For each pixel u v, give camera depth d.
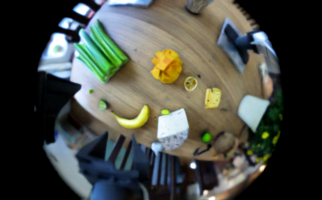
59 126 0.592
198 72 0.220
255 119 0.148
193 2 0.078
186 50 0.195
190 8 0.109
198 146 0.372
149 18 0.150
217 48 0.180
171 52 0.191
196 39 0.177
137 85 0.238
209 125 0.307
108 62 0.163
